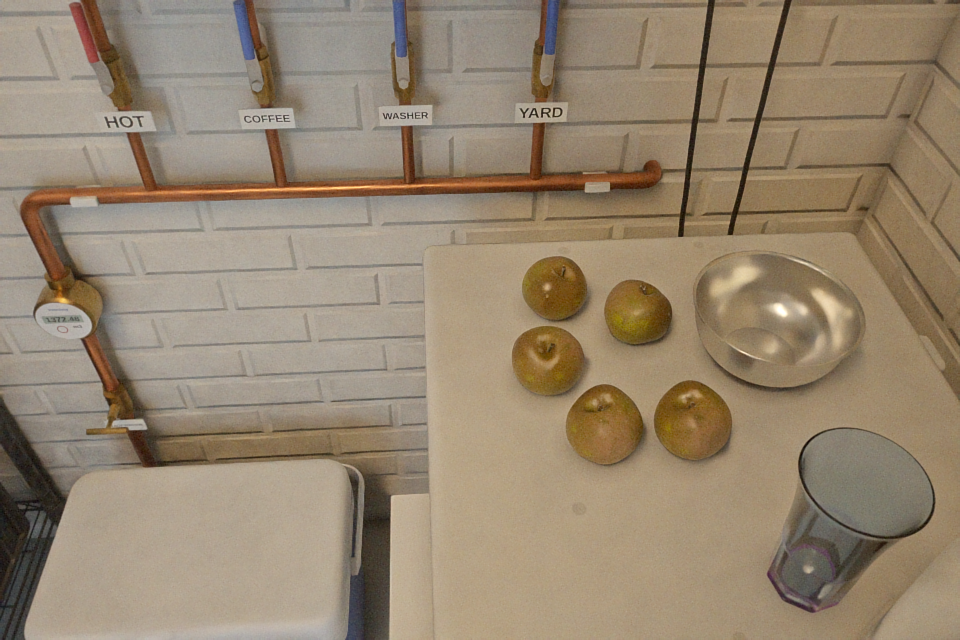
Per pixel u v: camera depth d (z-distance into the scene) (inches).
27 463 53.50
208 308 46.50
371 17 34.99
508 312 33.30
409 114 36.75
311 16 34.76
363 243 43.93
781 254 31.97
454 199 42.28
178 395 51.71
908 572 25.33
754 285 32.79
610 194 42.81
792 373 28.20
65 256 43.04
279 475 49.23
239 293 45.85
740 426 29.31
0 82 35.84
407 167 38.92
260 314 47.15
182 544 45.82
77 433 53.67
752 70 38.20
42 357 48.34
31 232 39.82
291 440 55.96
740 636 23.77
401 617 24.75
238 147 39.09
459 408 29.65
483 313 33.23
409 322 48.55
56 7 33.68
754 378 29.02
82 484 48.51
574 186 40.30
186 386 51.15
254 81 34.28
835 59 38.12
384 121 36.91
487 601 24.38
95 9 32.55
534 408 29.72
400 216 42.81
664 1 35.46
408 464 59.05
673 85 38.46
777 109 39.84
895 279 42.57
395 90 35.91
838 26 36.93
